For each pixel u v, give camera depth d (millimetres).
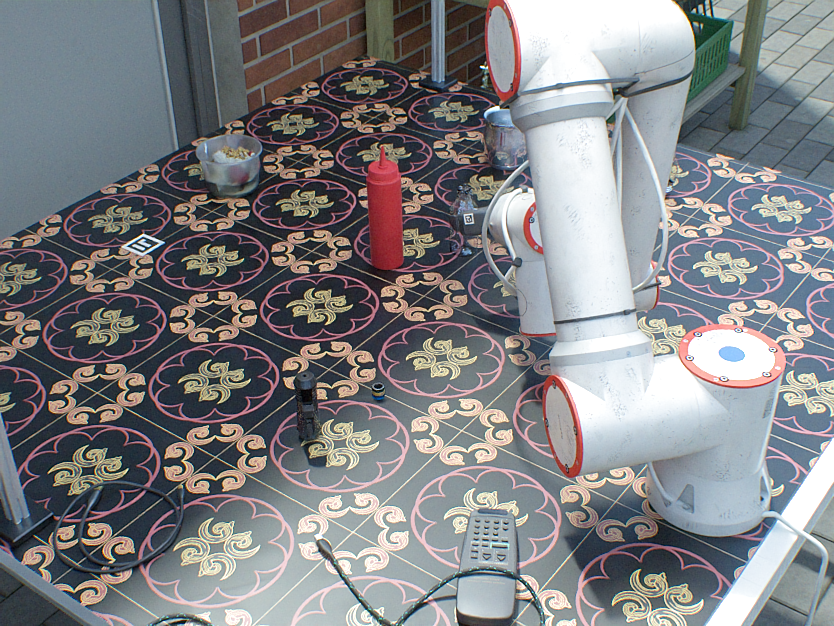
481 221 1684
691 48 1316
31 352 1691
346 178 2108
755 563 1335
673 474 1369
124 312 1771
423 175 2112
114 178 2688
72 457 1502
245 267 1869
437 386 1608
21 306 1789
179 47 2696
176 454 1503
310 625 1270
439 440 1516
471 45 3479
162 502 1431
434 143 2216
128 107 2650
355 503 1423
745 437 1302
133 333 1725
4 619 2281
